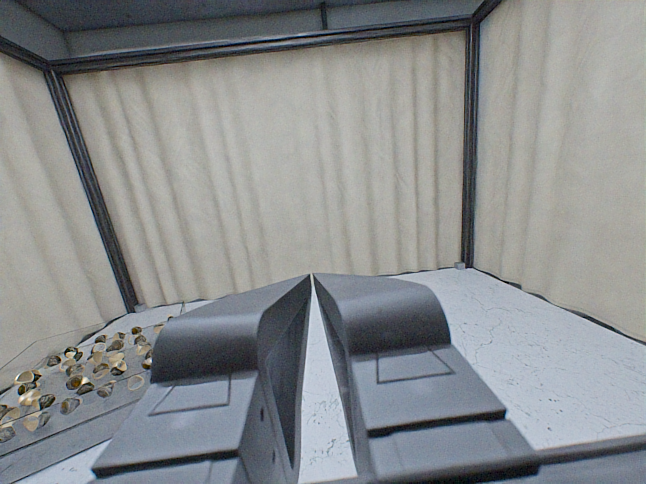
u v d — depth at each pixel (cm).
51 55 118.1
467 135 80.6
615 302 49.4
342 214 88.8
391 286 5.1
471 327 55.9
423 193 89.0
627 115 44.2
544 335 50.2
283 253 92.6
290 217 87.3
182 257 90.5
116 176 82.0
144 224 85.0
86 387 41.9
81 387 41.4
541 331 51.6
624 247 46.9
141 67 74.7
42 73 70.7
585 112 49.5
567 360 43.1
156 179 82.8
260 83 77.9
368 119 82.5
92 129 77.6
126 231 85.4
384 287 5.1
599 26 45.6
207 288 91.4
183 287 91.5
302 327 8.7
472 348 49.1
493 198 78.8
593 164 49.7
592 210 51.3
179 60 72.5
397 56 78.2
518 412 34.9
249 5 123.3
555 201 59.0
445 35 77.1
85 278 75.8
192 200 84.6
